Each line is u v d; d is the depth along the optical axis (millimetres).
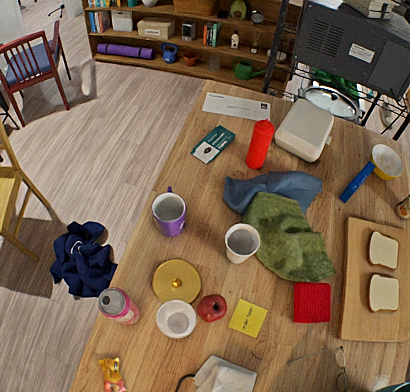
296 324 649
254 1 1898
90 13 2136
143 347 601
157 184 837
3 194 1263
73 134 2097
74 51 2747
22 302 1403
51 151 2000
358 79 950
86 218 1740
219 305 616
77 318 1409
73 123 2158
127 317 541
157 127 2167
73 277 1490
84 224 1710
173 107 2290
